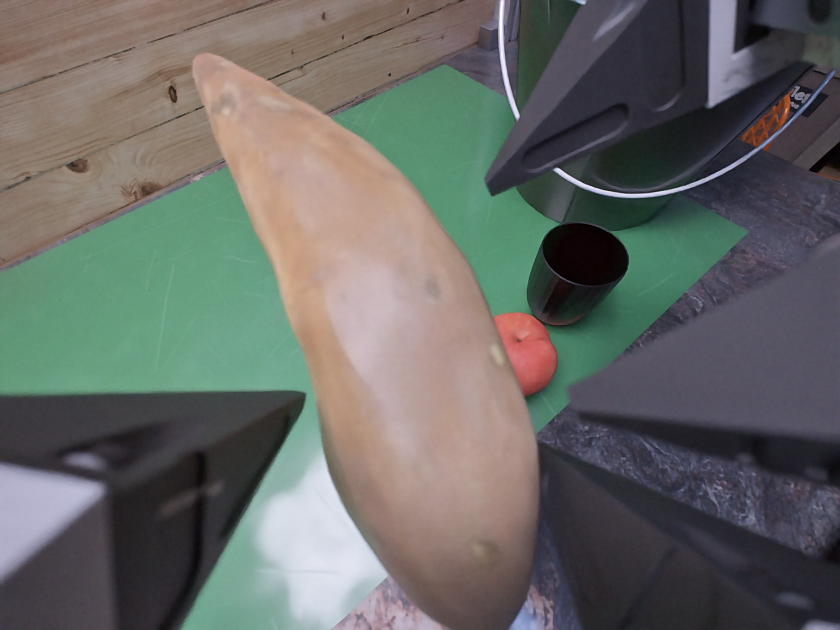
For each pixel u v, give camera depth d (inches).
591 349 14.63
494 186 4.20
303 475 12.71
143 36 16.01
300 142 3.46
